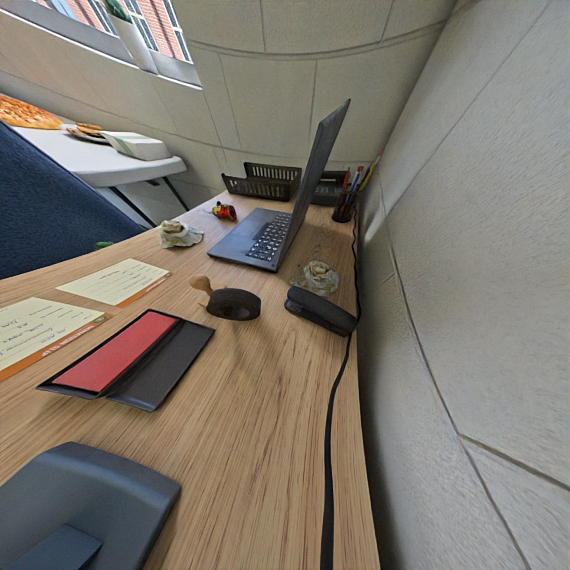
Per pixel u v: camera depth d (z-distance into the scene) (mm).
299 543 141
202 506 150
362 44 498
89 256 352
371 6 472
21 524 147
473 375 115
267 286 307
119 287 299
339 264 355
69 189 536
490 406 107
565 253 101
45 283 303
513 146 149
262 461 160
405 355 168
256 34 545
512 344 104
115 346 218
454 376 124
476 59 260
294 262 358
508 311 108
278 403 184
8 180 486
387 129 574
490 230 133
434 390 134
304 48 527
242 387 194
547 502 93
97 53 750
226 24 558
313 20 501
